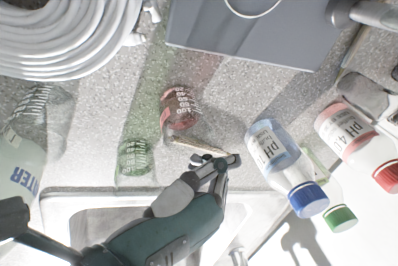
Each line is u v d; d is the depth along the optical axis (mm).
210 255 686
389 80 351
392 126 421
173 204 197
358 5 214
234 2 211
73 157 310
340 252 490
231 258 633
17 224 126
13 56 167
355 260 462
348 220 312
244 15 221
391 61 327
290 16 231
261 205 511
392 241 411
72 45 169
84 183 347
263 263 716
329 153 443
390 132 424
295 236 608
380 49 309
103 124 287
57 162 310
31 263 456
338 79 327
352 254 467
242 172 420
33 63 172
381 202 427
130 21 166
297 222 606
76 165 320
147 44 237
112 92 263
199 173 221
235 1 211
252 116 335
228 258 674
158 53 246
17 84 234
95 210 669
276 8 223
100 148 311
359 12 212
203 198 210
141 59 246
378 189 433
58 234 411
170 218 192
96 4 157
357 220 319
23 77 181
